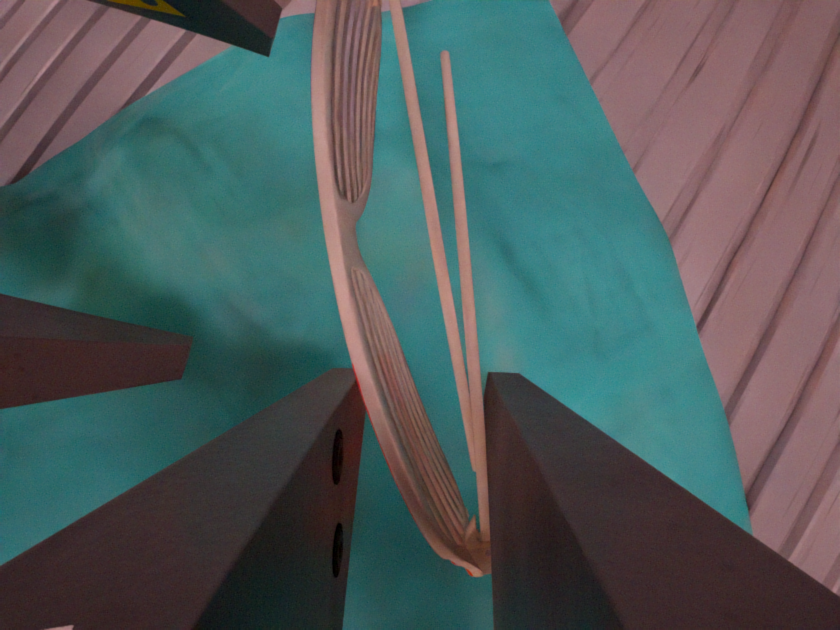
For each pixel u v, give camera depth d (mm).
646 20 261
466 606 206
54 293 228
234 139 212
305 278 215
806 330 223
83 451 181
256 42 91
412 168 199
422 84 221
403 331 215
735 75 243
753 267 228
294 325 222
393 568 193
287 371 217
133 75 249
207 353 224
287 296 218
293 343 223
